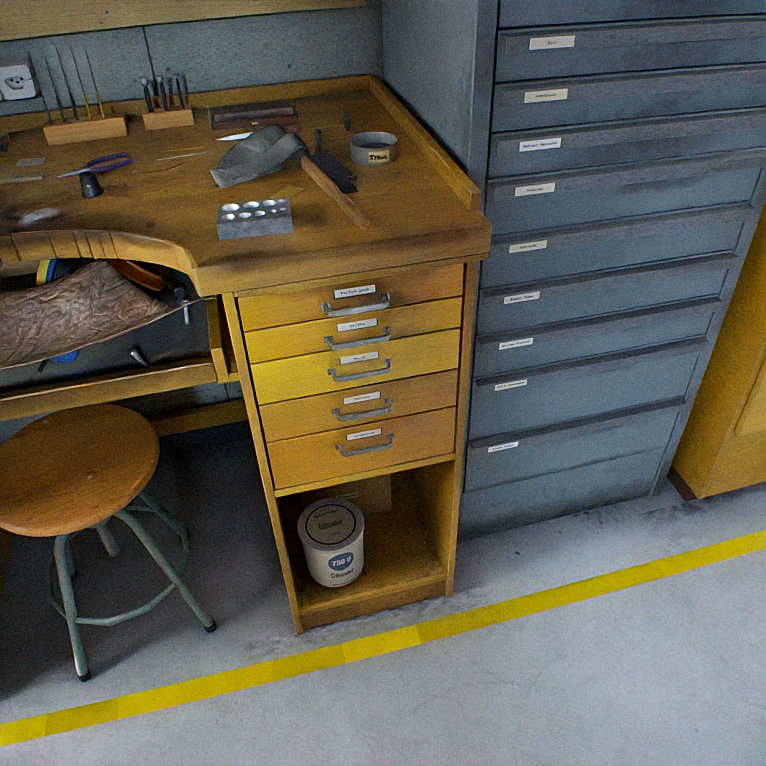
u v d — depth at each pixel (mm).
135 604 1586
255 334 977
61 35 1237
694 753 1297
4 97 1239
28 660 1476
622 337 1384
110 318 1030
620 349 1411
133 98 1342
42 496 1204
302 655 1481
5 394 983
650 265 1275
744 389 1476
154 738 1344
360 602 1515
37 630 1534
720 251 1306
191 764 1304
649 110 1068
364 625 1535
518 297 1215
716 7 985
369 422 1155
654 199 1183
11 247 964
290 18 1325
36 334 1030
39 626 1542
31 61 1153
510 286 1223
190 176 1097
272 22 1321
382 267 937
